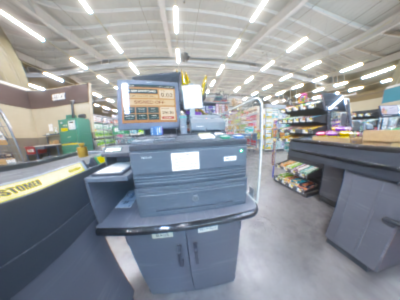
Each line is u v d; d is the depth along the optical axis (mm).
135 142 364
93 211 334
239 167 436
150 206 383
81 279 252
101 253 362
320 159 828
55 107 3512
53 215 195
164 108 651
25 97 3129
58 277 209
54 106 3473
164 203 390
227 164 418
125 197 521
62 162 514
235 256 512
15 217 145
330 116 1278
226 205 444
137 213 413
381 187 457
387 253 464
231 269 528
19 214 148
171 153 375
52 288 201
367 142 543
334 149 711
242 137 431
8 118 2806
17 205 147
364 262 512
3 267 139
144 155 360
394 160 411
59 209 213
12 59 3001
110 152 389
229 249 494
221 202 439
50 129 3586
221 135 473
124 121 571
